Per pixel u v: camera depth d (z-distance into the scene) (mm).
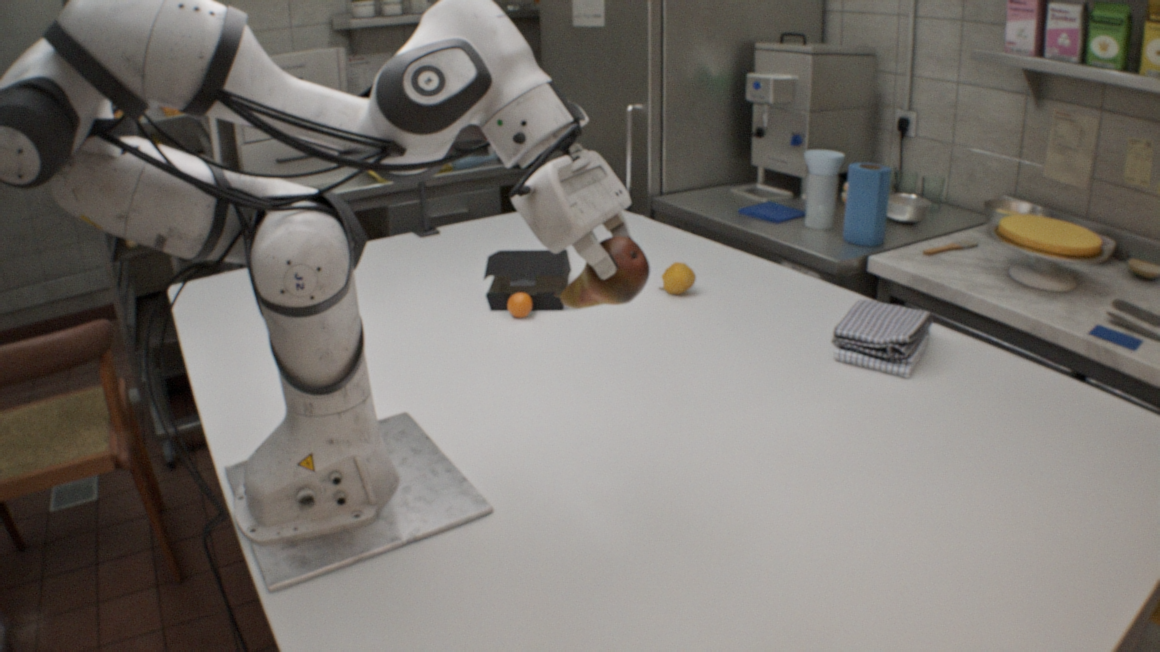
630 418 1123
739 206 2219
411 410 1155
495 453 1040
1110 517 828
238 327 1475
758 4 2323
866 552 821
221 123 2818
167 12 567
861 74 2244
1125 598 693
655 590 783
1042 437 1019
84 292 3727
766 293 1590
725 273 1710
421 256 1874
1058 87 1826
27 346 1464
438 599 773
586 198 718
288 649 694
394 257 1873
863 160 2382
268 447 870
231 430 1096
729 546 846
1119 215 1761
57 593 1853
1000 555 791
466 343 1383
